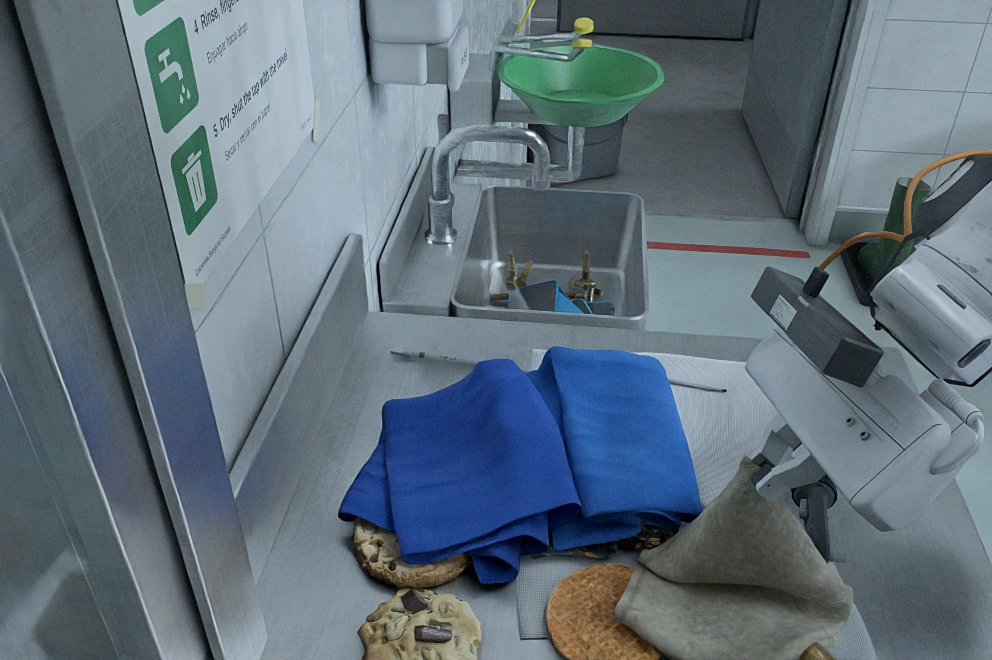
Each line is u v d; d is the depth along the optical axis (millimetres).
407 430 814
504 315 1123
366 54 982
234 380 665
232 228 637
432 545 692
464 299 1214
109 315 389
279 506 738
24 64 325
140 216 396
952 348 510
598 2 4687
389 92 1106
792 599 671
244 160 650
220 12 590
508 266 1399
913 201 2488
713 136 3701
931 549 733
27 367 360
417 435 811
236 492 643
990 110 2658
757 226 3077
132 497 430
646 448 759
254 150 668
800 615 666
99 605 452
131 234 389
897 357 946
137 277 397
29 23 314
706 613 666
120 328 392
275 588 696
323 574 707
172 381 439
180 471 455
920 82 2632
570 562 717
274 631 664
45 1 317
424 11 931
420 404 831
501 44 1578
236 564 544
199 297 588
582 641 651
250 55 646
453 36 996
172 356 437
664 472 745
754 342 966
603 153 3305
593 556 713
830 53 2771
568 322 1119
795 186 3041
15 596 504
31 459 434
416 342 960
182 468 458
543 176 1185
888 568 717
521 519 697
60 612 508
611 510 709
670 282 2779
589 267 1452
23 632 525
